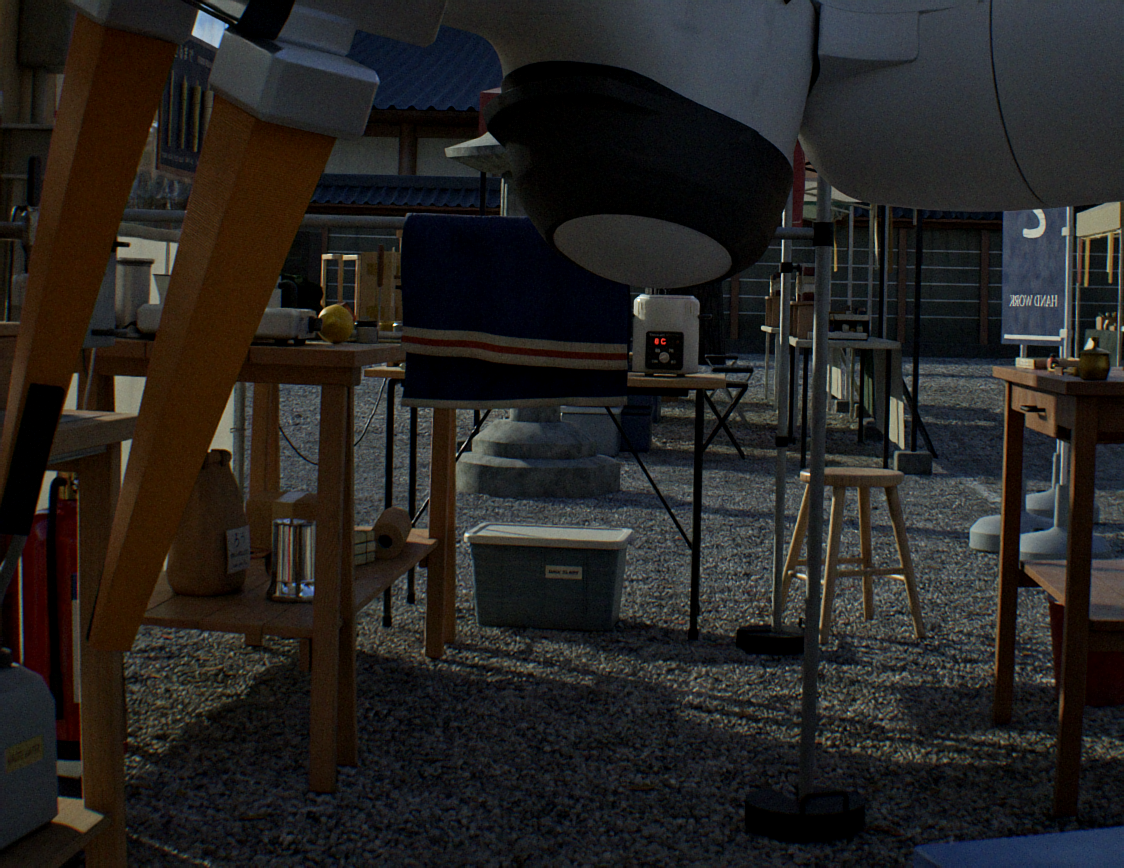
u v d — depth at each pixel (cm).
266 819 314.7
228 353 32.5
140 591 33.3
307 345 359.8
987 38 72.1
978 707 427.5
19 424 36.6
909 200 77.6
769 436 1334.8
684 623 544.8
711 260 71.7
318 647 337.9
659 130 68.9
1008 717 409.8
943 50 73.1
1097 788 347.5
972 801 341.3
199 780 337.3
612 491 923.2
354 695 356.0
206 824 307.0
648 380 518.9
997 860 74.2
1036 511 804.5
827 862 302.2
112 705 227.5
